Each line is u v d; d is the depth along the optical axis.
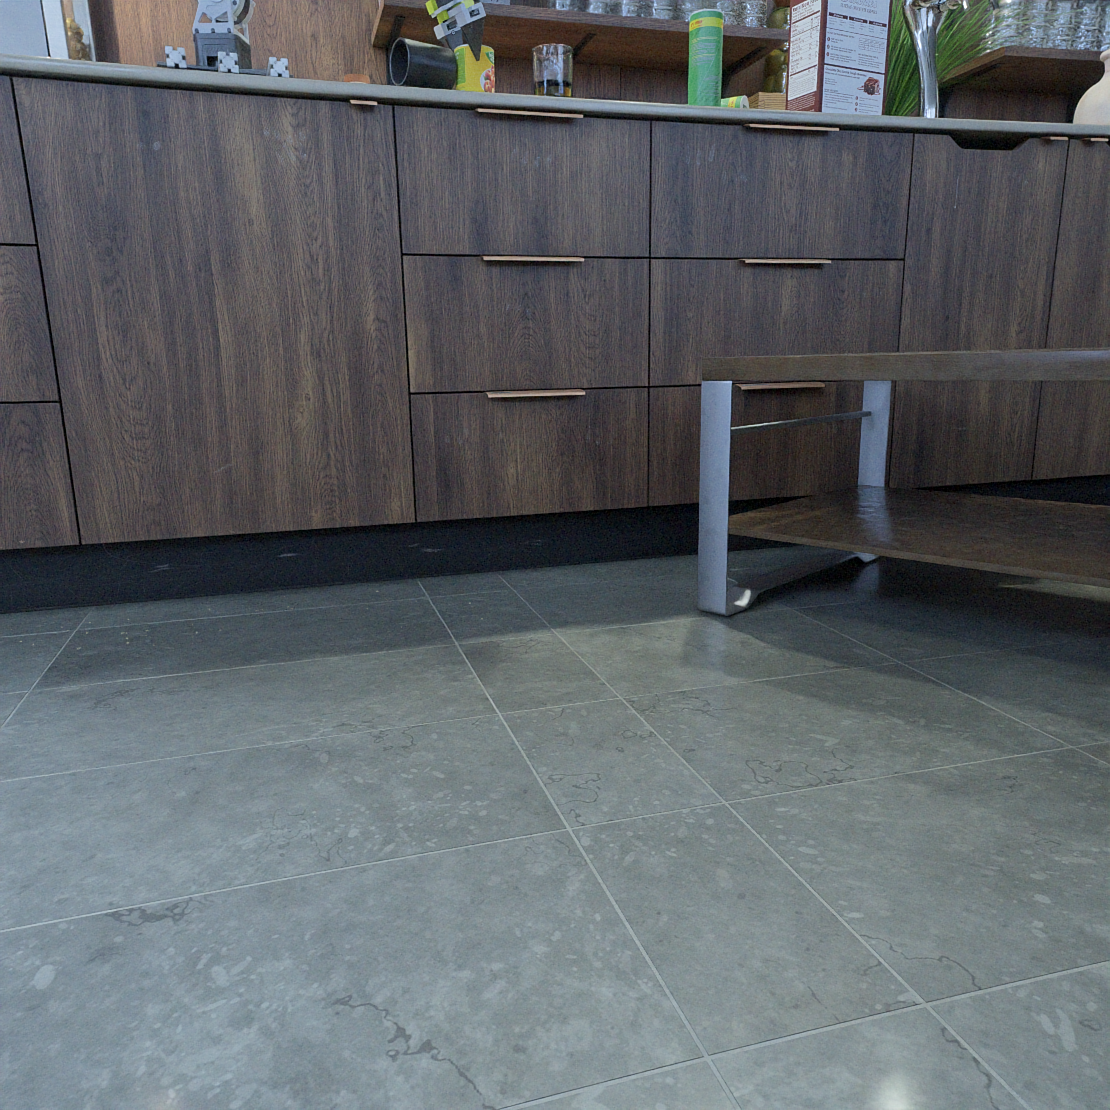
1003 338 2.105
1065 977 0.670
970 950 0.699
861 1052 0.600
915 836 0.859
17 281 1.525
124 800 0.957
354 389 1.712
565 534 1.958
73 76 1.487
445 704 1.198
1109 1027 0.623
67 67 1.468
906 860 0.819
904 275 1.999
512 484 1.839
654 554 2.029
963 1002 0.645
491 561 1.922
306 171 1.615
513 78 2.384
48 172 1.507
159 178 1.553
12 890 0.802
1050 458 2.213
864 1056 0.597
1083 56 2.529
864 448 1.952
